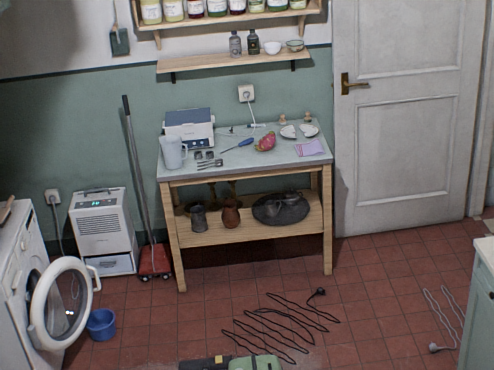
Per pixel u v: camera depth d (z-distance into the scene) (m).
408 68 3.381
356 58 3.298
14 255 2.605
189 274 3.704
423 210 3.874
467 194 3.916
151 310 3.453
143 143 3.611
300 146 3.304
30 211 2.891
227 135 3.491
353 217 3.829
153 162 3.680
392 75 3.373
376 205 3.807
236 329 3.281
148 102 3.484
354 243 3.848
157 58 3.358
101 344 3.246
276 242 3.916
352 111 3.460
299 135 3.429
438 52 3.348
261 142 3.268
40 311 2.661
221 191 3.826
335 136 3.527
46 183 3.682
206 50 3.362
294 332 3.232
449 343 3.074
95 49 3.297
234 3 3.045
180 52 3.354
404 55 3.333
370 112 3.483
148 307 3.476
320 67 3.474
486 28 3.355
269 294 3.502
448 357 2.995
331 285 3.529
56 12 3.173
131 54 3.332
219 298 3.502
